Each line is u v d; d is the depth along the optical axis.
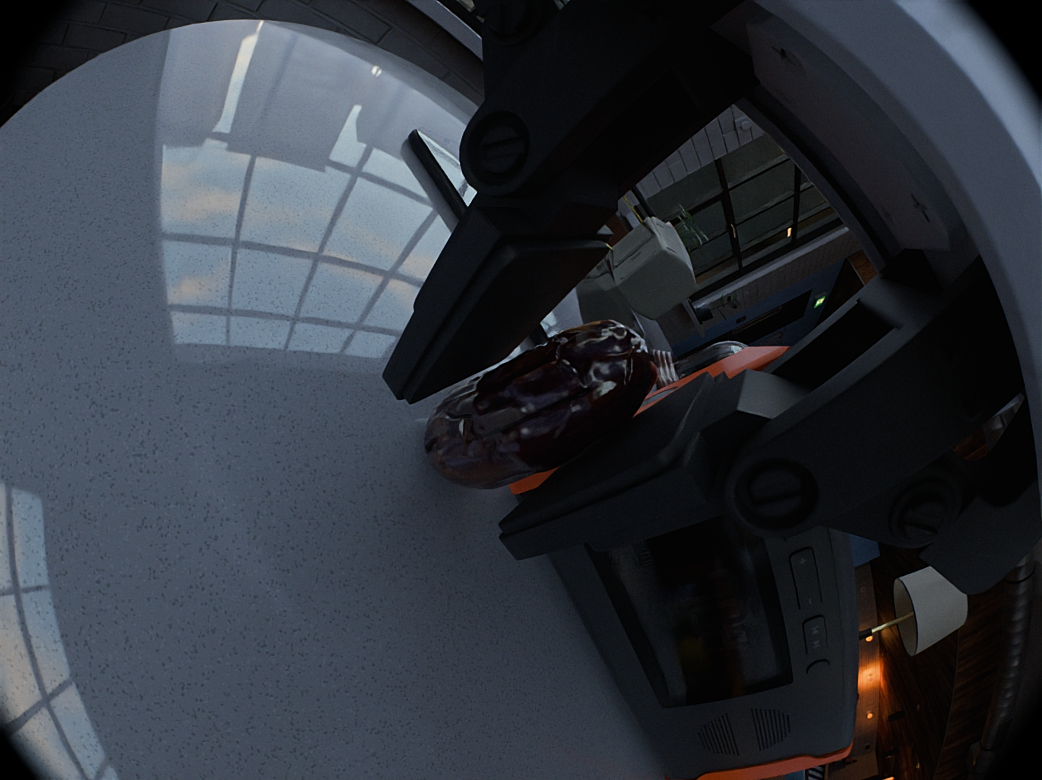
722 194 1.569
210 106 0.060
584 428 0.064
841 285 2.738
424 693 0.056
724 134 1.091
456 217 0.154
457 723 0.057
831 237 2.011
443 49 0.656
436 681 0.060
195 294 0.052
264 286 0.066
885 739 2.381
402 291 0.103
